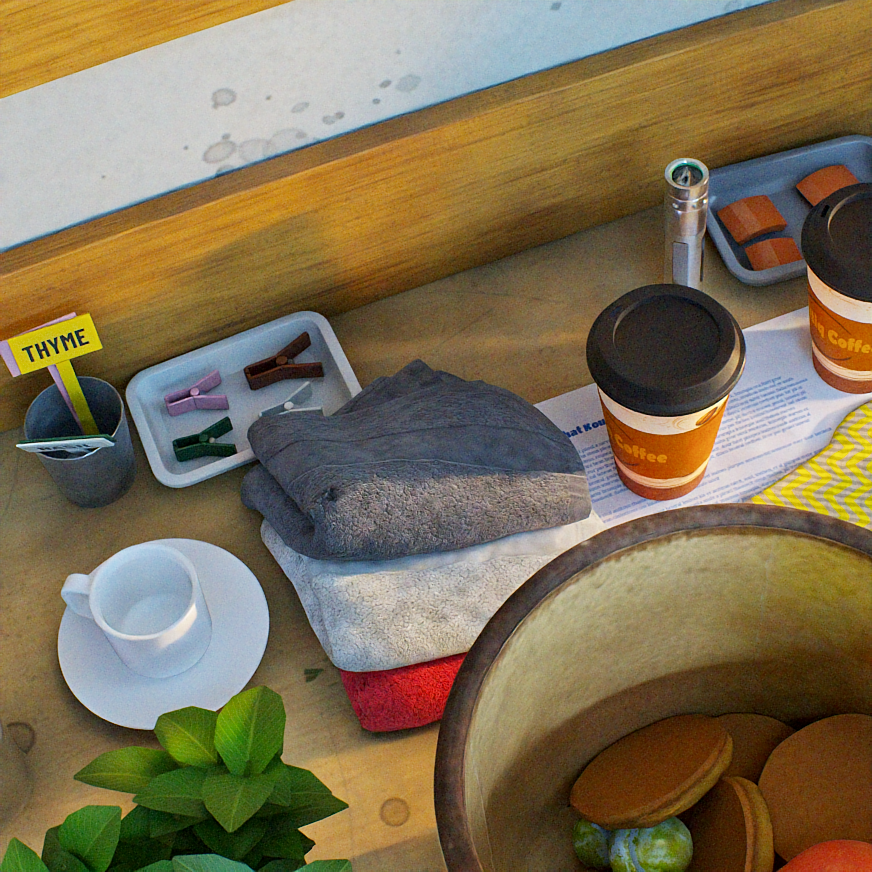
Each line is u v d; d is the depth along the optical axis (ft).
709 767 2.343
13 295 3.055
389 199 3.218
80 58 2.701
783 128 3.462
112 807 2.252
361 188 3.169
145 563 2.928
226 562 3.037
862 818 2.253
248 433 3.083
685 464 2.957
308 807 2.351
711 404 2.772
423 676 2.794
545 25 3.118
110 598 2.915
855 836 2.243
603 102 3.218
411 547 2.792
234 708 2.367
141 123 2.957
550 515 2.826
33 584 3.110
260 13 2.863
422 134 3.118
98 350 3.249
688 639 2.362
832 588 2.180
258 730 2.336
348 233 3.250
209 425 3.280
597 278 3.416
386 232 3.286
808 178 3.469
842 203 2.967
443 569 2.823
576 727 2.452
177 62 2.881
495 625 2.056
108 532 3.164
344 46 2.988
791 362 3.235
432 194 3.250
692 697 2.517
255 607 2.976
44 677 2.987
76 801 2.832
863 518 2.989
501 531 2.811
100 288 3.123
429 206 3.272
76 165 2.976
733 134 3.422
